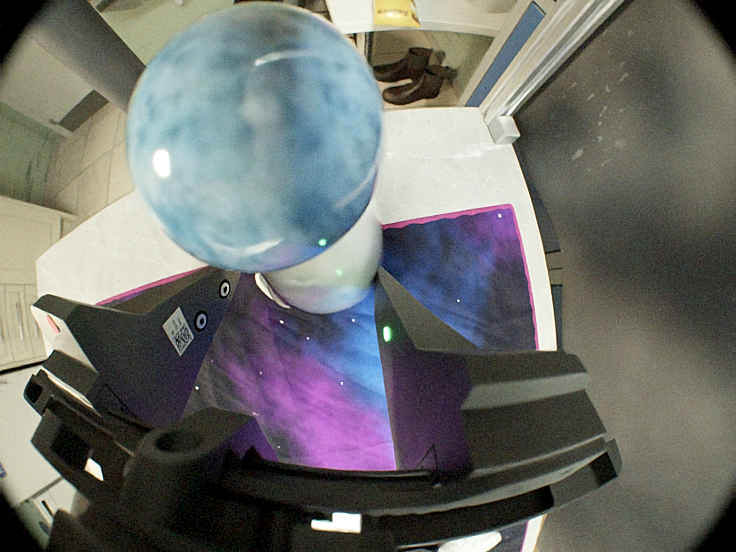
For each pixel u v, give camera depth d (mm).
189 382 76
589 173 126
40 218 609
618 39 54
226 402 167
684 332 67
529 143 171
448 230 180
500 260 182
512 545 178
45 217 649
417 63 931
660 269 88
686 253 68
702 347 53
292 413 170
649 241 95
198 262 170
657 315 89
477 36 710
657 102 54
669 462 59
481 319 180
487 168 184
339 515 161
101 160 949
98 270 162
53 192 903
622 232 117
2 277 337
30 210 524
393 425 75
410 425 59
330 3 295
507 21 181
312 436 170
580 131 116
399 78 1036
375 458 173
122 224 165
